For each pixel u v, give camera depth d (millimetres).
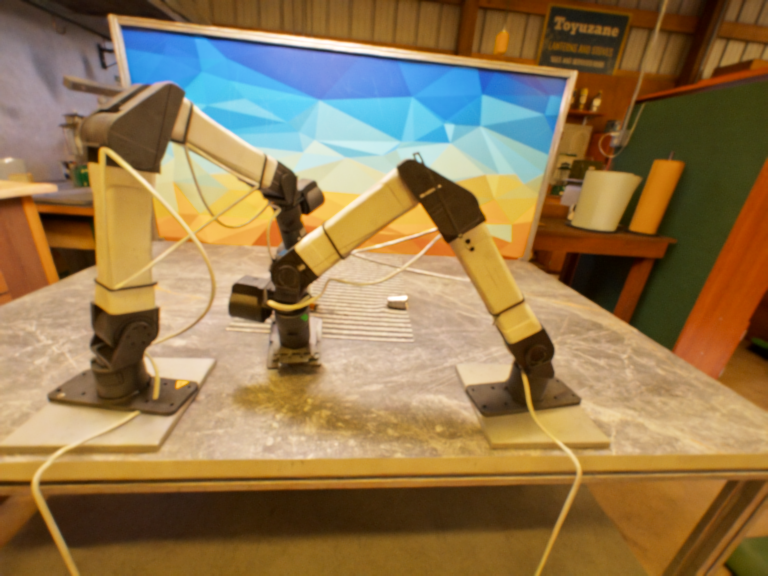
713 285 1618
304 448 452
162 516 847
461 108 1209
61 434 426
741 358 2340
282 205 653
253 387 558
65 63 1847
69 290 839
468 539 854
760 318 2533
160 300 828
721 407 609
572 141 3699
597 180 1698
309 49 1102
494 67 1149
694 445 515
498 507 941
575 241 1704
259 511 877
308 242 447
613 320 937
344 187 1285
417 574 773
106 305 435
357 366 637
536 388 524
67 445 413
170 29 1038
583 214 1780
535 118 1242
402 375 622
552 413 538
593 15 3278
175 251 1197
